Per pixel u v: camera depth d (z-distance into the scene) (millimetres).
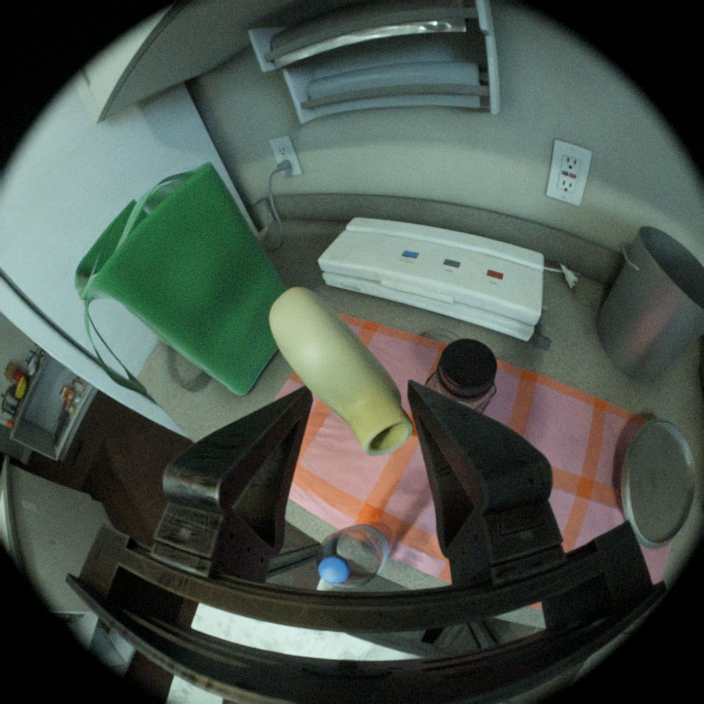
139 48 86
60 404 1853
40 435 1506
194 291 283
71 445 1717
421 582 232
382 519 285
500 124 283
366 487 310
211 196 253
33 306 287
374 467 322
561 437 277
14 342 1212
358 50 252
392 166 464
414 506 283
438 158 402
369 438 99
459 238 410
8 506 394
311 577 942
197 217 255
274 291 403
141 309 231
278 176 614
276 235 692
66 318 366
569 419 285
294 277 561
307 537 1055
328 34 177
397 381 379
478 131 316
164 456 1436
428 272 384
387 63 263
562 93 172
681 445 158
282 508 89
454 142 357
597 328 335
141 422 1636
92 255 333
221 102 429
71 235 316
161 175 449
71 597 380
